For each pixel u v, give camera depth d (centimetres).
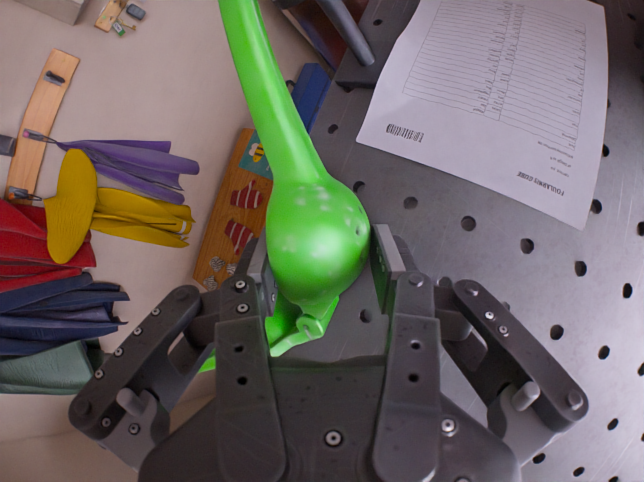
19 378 37.1
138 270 83.2
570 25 14.7
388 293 9.9
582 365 13.4
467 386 17.9
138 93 63.0
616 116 13.1
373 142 24.5
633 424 9.2
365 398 5.4
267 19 86.3
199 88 78.8
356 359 6.5
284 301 15.3
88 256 57.4
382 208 23.4
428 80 22.3
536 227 17.0
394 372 5.4
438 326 6.4
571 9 14.3
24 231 39.6
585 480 10.1
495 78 19.1
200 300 8.4
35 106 38.8
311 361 6.5
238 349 6.2
